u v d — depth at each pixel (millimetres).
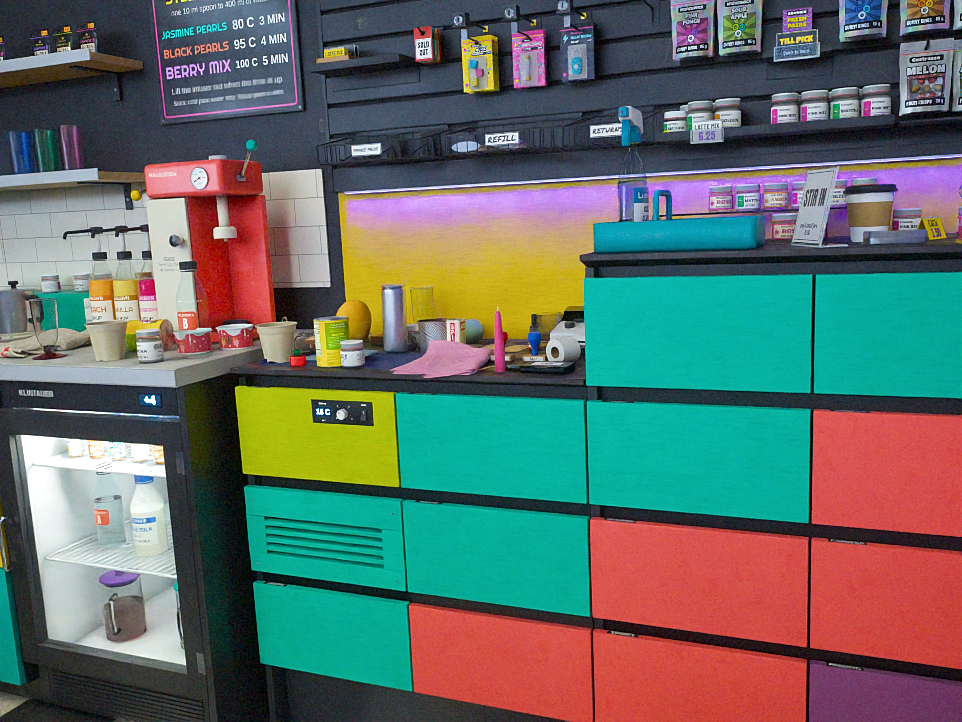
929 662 1502
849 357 1469
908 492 1469
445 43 2143
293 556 1998
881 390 1459
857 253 1435
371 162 2176
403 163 2257
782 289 1491
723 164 1943
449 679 1886
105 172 2405
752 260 1522
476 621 1835
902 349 1436
